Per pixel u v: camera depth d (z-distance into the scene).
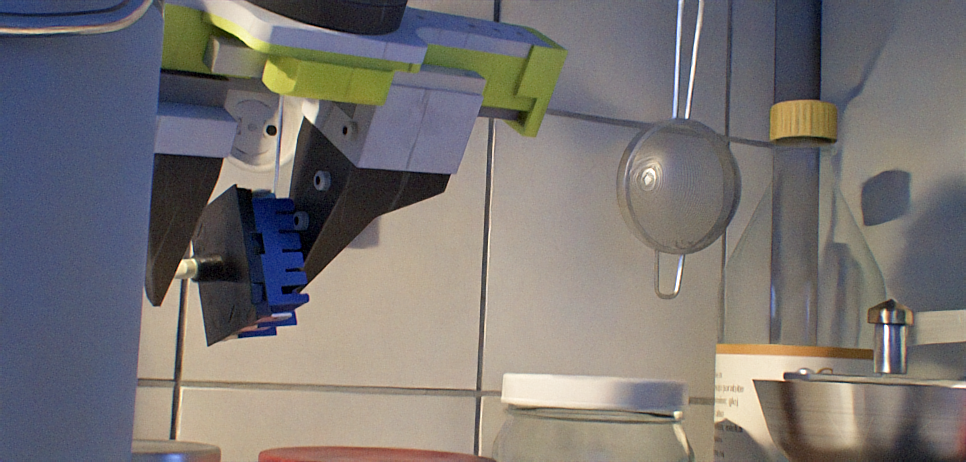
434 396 0.592
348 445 0.570
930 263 0.623
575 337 0.631
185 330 0.541
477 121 0.615
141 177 0.190
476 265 0.608
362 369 0.576
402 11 0.343
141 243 0.192
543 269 0.626
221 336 0.387
